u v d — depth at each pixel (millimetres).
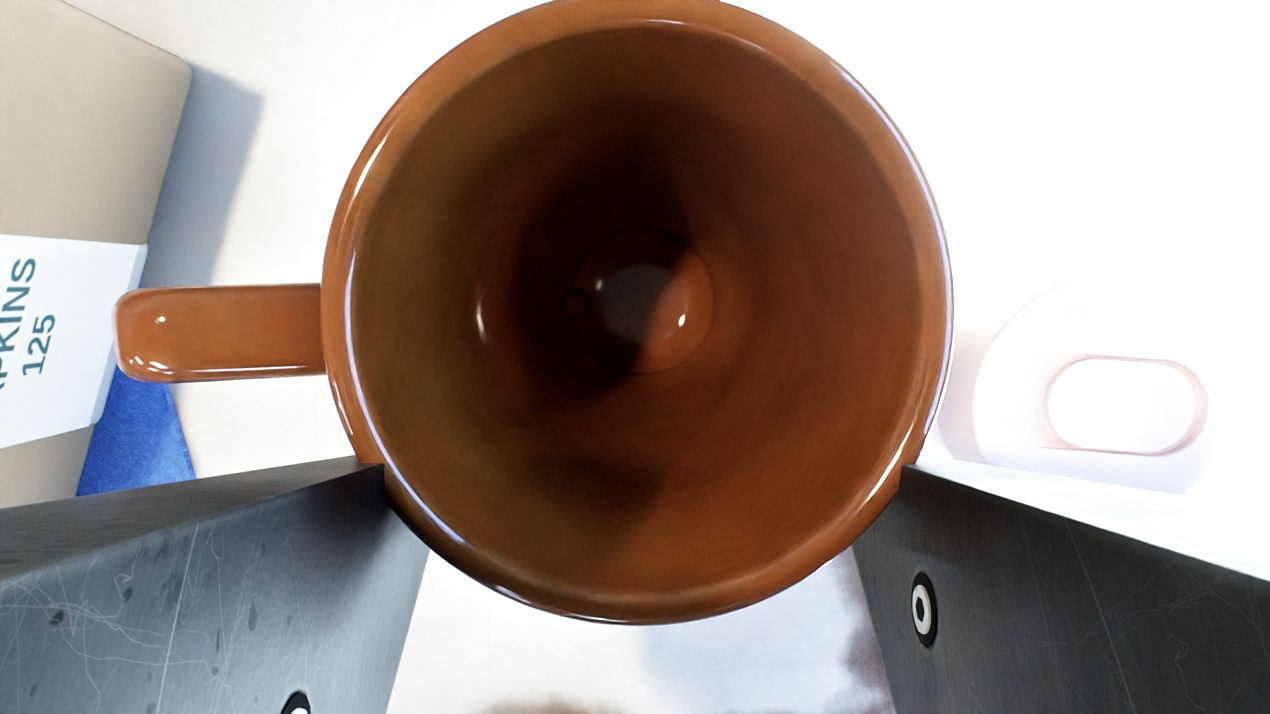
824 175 115
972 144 242
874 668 261
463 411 128
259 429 254
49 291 207
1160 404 163
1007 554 73
